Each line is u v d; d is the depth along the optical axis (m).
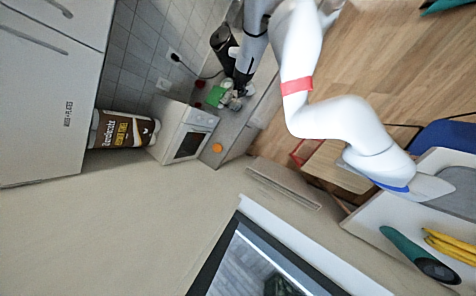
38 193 0.279
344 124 0.138
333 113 0.139
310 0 0.137
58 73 0.230
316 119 0.159
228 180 0.663
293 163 1.292
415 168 0.198
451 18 0.822
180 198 0.415
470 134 0.548
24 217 0.231
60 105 0.254
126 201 0.335
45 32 0.198
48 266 0.186
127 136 0.461
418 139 0.613
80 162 0.342
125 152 0.578
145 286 0.200
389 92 0.958
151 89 0.618
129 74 0.514
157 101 0.576
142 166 0.517
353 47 1.066
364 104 0.137
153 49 0.529
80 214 0.267
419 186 0.253
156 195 0.392
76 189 0.319
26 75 0.206
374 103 0.998
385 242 0.496
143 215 0.314
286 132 1.330
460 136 0.561
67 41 0.218
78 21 0.215
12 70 0.195
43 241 0.209
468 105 0.787
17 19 0.176
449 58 0.824
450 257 0.421
